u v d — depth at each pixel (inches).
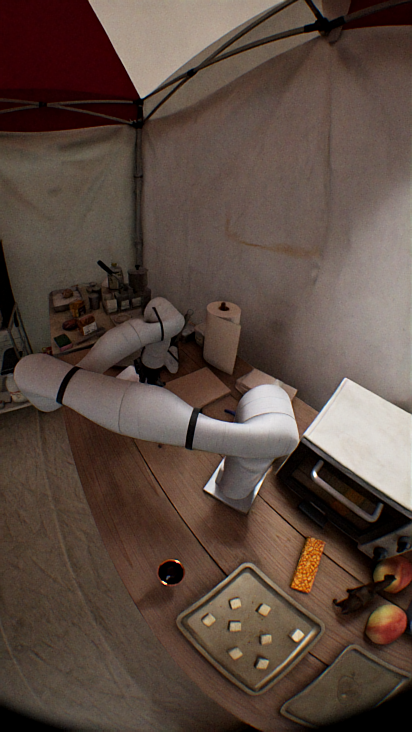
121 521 12.14
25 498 25.25
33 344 58.11
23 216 48.23
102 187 60.35
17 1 13.05
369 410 13.82
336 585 5.48
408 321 16.93
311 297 27.34
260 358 37.07
